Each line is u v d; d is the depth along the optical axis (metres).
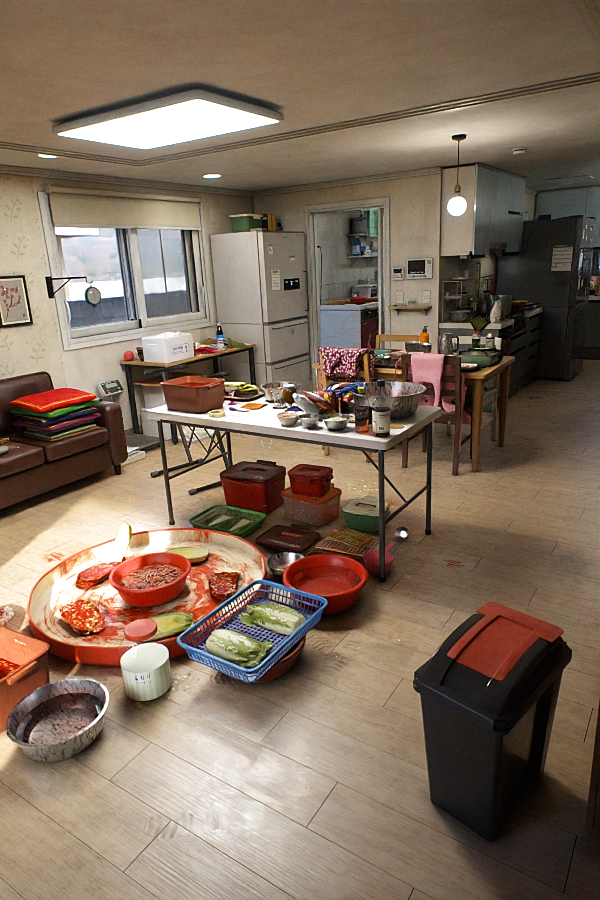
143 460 5.035
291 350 6.572
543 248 6.912
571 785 1.798
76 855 1.662
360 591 2.748
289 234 6.276
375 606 2.762
